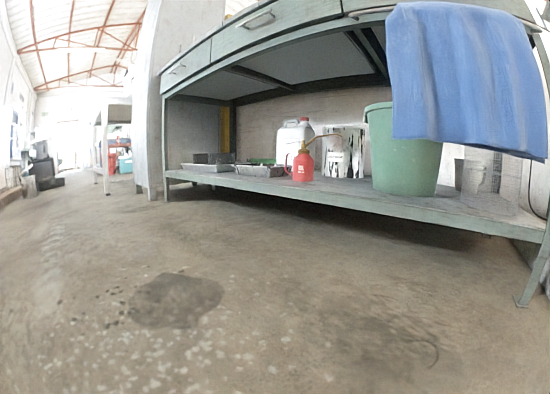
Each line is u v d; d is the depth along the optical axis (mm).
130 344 261
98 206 1154
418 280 433
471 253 500
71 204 1186
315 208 1156
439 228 765
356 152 839
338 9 394
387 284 442
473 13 146
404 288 414
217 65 771
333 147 864
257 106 1480
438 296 353
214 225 888
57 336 208
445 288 373
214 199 1375
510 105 161
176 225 875
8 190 1369
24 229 630
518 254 383
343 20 414
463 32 180
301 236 773
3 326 131
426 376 175
